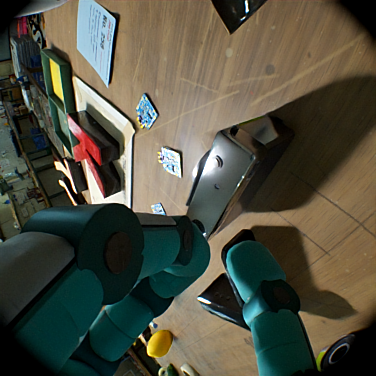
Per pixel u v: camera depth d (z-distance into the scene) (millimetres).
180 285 81
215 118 202
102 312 77
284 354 54
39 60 3173
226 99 185
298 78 136
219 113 196
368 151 121
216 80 185
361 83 110
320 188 153
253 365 330
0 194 3794
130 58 263
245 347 325
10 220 3462
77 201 762
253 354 315
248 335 303
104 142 359
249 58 155
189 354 587
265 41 142
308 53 125
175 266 71
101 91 358
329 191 148
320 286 181
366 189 129
